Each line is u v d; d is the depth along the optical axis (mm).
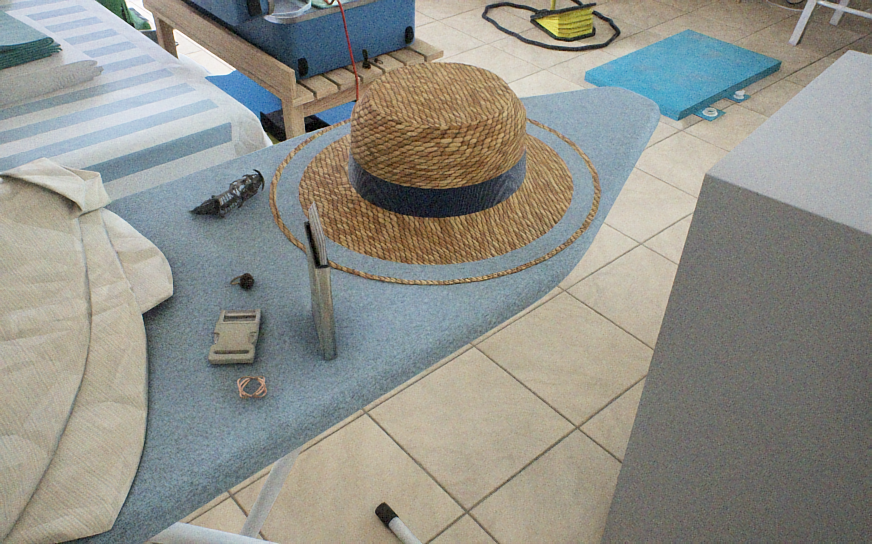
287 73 1823
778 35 3487
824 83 1113
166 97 1767
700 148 2693
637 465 1244
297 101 1874
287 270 719
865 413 933
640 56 3196
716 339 1023
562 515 1535
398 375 632
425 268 727
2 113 1684
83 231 733
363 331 657
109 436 561
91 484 529
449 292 700
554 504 1554
